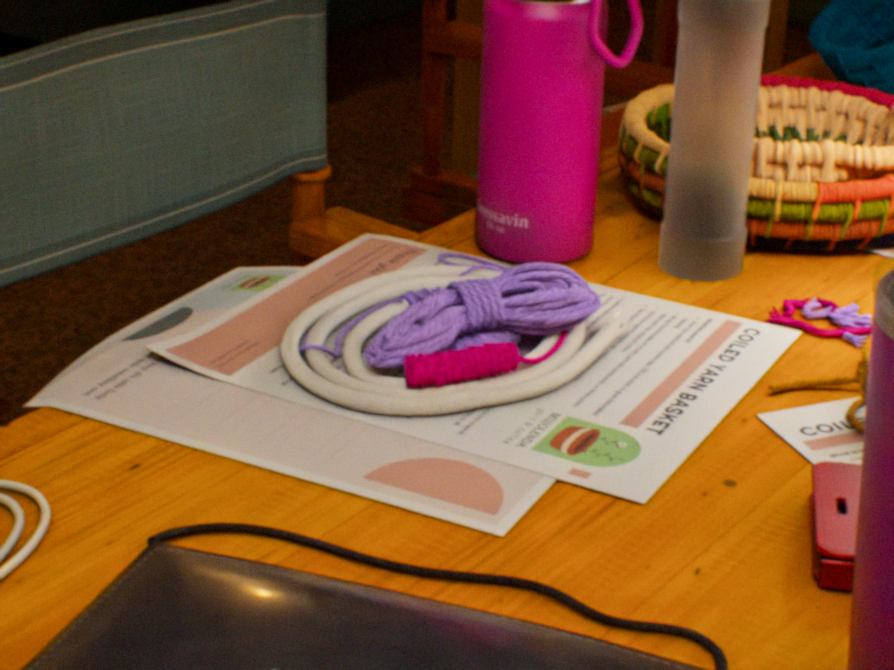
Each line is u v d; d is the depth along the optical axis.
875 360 0.571
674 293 0.987
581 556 0.730
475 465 0.797
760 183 1.020
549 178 0.993
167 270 2.950
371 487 0.777
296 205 1.388
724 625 0.686
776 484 0.789
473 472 0.791
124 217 1.253
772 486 0.788
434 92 1.969
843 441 0.827
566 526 0.752
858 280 1.011
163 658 0.619
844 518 0.728
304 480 0.783
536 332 0.901
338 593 0.663
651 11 4.654
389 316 0.926
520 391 0.852
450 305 0.887
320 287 0.981
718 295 0.986
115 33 1.213
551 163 0.989
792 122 1.159
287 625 0.636
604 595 0.703
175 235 3.097
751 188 1.022
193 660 0.616
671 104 1.168
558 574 0.717
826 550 0.704
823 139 1.144
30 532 0.737
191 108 1.264
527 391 0.854
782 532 0.751
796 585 0.713
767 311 0.967
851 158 1.024
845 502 0.742
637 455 0.809
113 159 1.230
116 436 0.817
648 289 0.992
